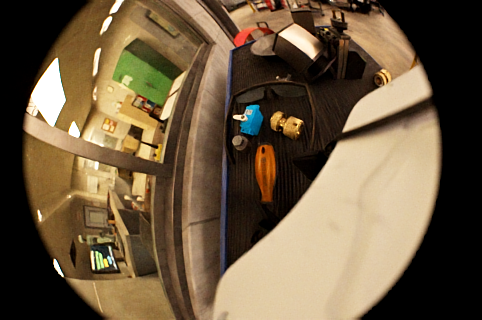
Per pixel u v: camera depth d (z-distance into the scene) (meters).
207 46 0.446
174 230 0.220
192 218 0.248
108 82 1.646
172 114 0.282
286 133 0.166
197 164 0.294
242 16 3.399
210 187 0.323
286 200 0.160
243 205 0.193
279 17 1.881
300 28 0.108
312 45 0.114
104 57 0.954
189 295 0.163
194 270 0.199
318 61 0.127
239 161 0.221
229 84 0.290
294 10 0.123
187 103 0.319
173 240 0.210
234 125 0.250
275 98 0.215
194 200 0.265
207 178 0.319
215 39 0.466
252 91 0.213
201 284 0.194
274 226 0.061
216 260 0.275
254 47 0.245
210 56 0.434
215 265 0.265
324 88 0.162
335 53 0.106
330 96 0.154
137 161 0.188
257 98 0.231
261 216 0.065
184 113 0.308
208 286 0.209
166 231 0.229
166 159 0.251
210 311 0.154
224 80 0.485
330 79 0.156
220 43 0.513
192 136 0.305
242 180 0.208
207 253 0.255
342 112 0.138
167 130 0.270
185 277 0.188
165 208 0.249
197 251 0.230
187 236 0.228
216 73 0.432
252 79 0.262
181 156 0.283
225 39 0.595
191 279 0.184
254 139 0.217
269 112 0.215
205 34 0.414
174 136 0.278
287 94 0.195
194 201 0.265
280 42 0.137
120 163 0.156
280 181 0.173
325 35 0.089
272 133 0.201
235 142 0.191
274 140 0.196
